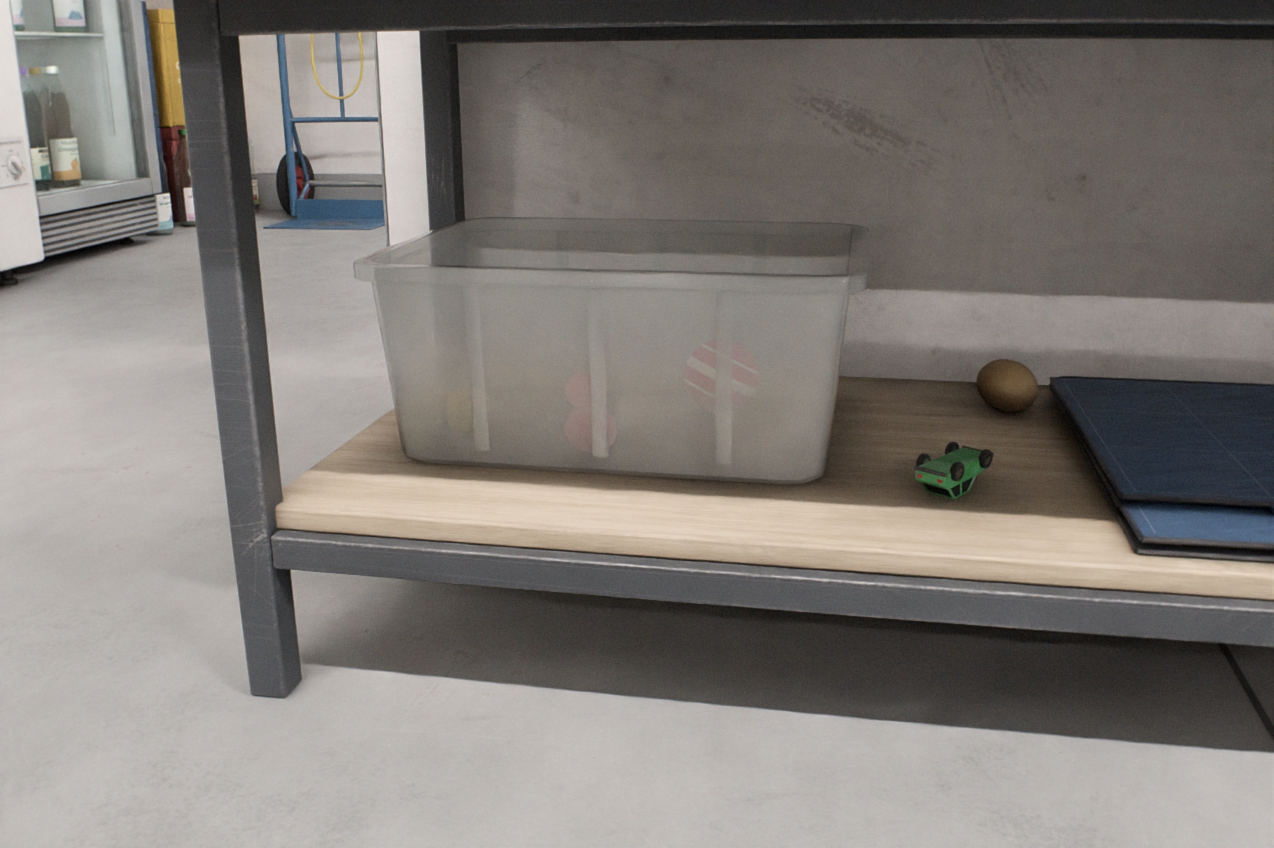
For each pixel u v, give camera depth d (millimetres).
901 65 1092
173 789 755
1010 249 1121
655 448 953
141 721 834
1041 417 1026
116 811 731
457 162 1167
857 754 789
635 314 1215
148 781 763
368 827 717
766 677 891
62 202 2756
